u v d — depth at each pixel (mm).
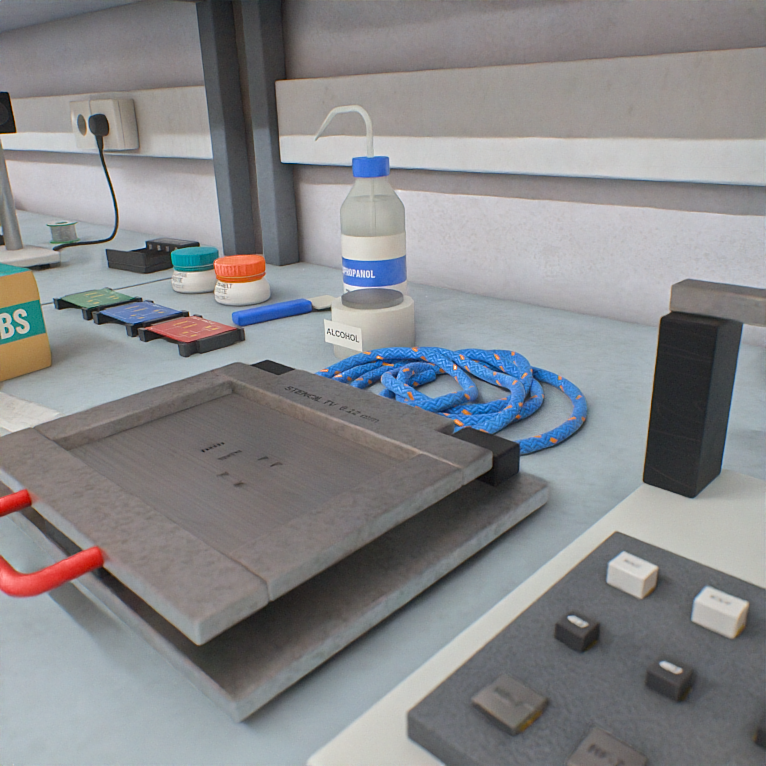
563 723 241
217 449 440
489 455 402
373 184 751
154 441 454
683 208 717
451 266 941
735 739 233
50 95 1583
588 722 242
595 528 371
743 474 419
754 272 688
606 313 807
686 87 646
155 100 1234
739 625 278
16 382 663
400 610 350
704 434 381
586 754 225
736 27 641
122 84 1368
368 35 929
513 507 397
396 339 676
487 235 888
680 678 248
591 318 796
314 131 988
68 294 977
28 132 1619
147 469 419
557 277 837
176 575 305
